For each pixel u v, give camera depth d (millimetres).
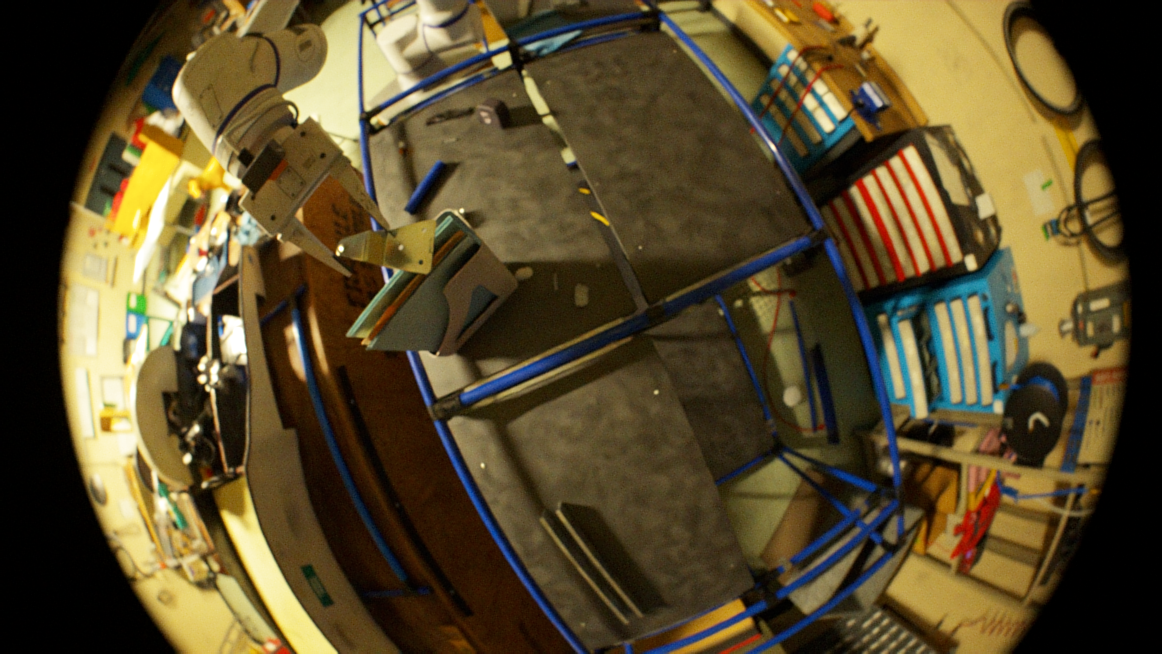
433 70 915
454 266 479
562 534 686
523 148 800
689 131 813
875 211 1215
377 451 883
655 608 663
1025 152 387
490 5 888
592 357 749
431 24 670
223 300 630
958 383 896
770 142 734
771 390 1621
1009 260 682
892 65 940
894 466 640
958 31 389
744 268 690
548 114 1795
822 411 1608
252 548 488
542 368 660
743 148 810
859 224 1360
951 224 789
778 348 1647
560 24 860
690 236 776
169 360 488
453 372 734
